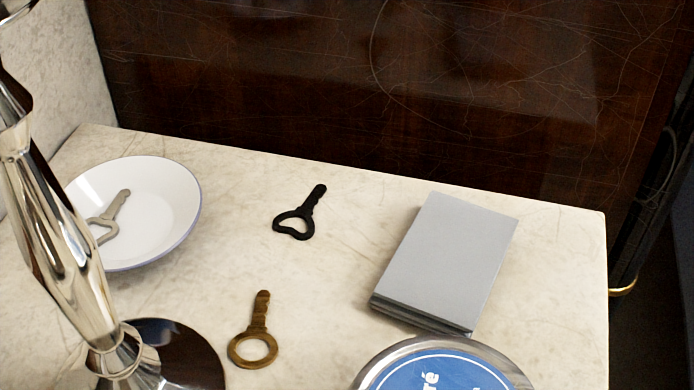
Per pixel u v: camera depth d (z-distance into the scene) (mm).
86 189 425
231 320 370
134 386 299
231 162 471
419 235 390
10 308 372
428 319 355
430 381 298
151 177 438
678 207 1243
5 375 337
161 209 425
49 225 216
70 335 360
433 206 408
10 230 421
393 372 302
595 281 388
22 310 371
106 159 475
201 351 342
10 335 357
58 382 327
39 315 369
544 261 401
